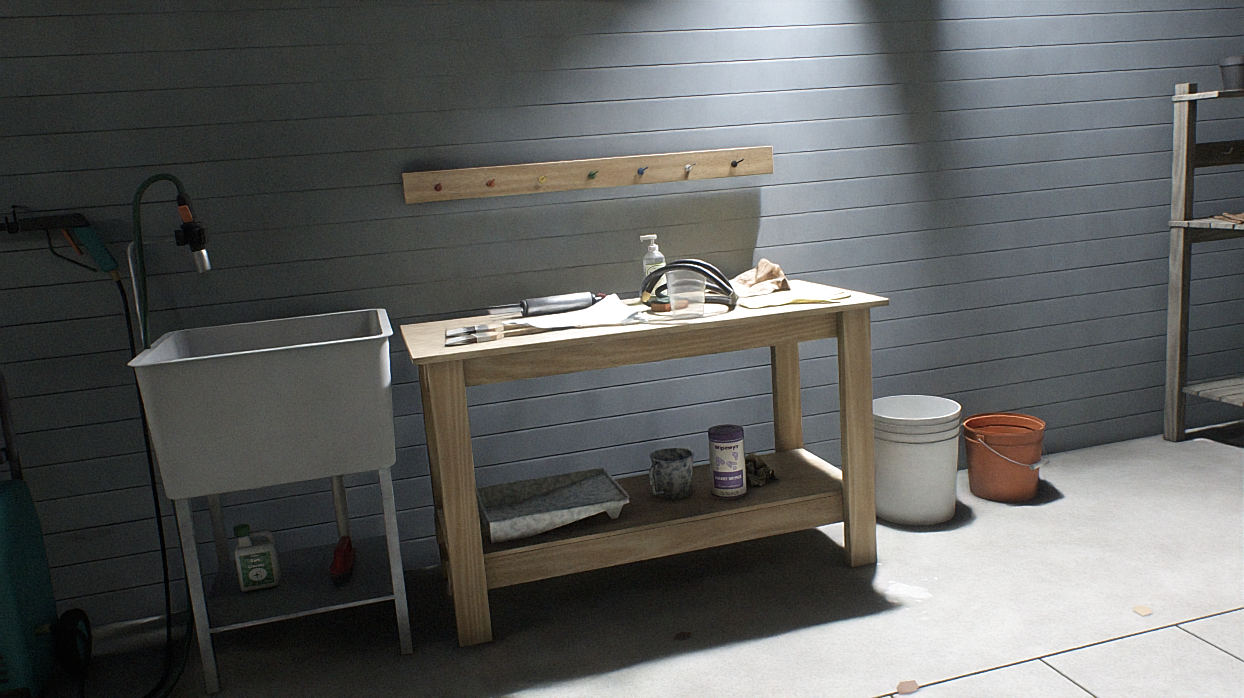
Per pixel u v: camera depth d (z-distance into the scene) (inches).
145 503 109.26
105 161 102.61
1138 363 145.24
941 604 99.50
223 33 103.76
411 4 108.56
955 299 134.54
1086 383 143.16
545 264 117.61
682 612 102.18
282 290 109.66
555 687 89.29
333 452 91.32
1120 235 140.56
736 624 98.64
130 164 103.31
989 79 130.45
